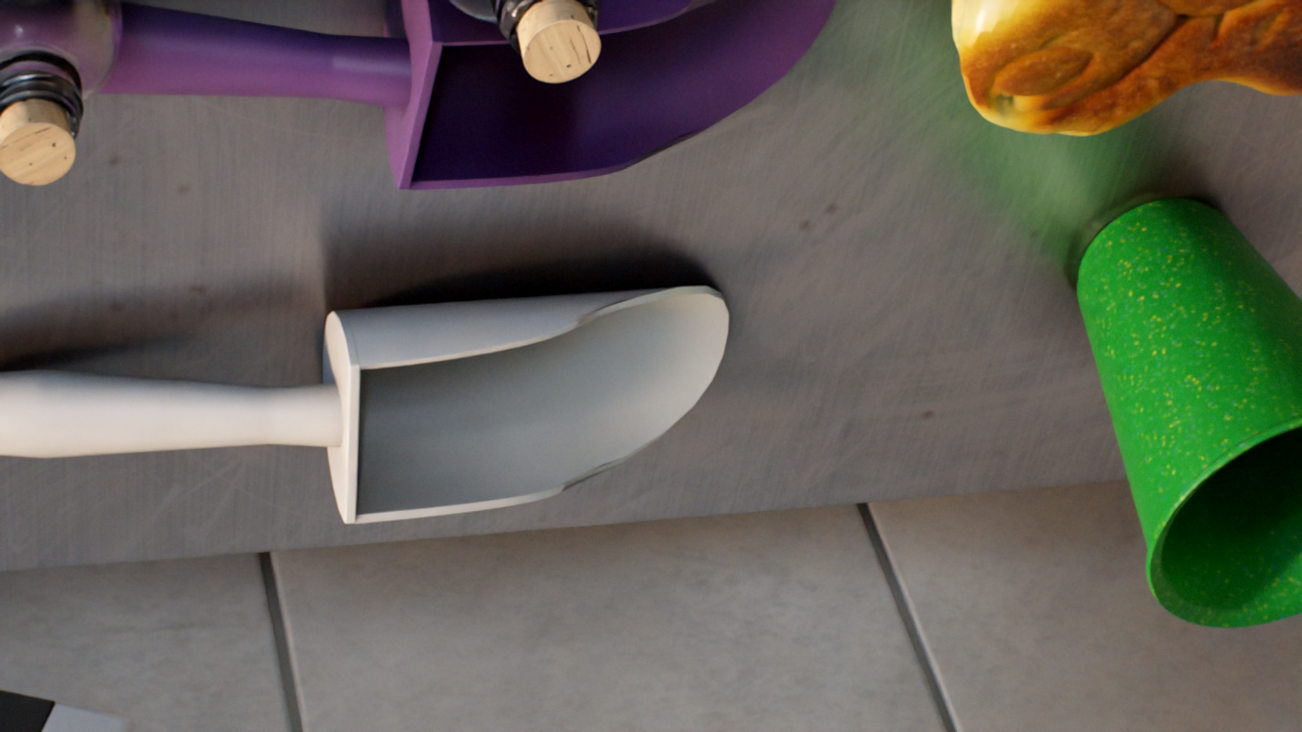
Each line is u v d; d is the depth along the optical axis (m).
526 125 0.602
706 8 0.608
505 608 0.795
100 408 0.626
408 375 0.672
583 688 0.777
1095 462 0.778
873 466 0.753
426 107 0.560
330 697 0.759
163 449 0.637
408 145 0.569
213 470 0.686
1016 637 0.818
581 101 0.607
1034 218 0.692
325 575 0.794
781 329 0.700
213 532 0.704
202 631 0.770
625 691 0.778
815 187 0.663
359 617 0.784
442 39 0.543
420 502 0.657
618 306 0.649
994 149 0.669
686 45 0.613
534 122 0.603
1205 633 0.831
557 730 0.763
